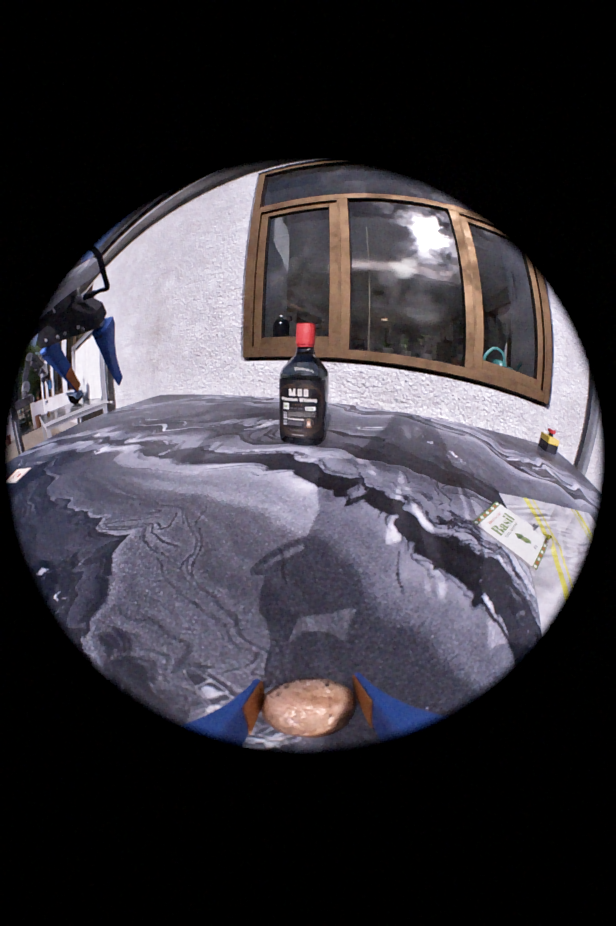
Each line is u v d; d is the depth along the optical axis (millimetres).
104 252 944
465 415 829
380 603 153
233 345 1074
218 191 646
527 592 117
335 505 278
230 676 93
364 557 201
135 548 184
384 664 102
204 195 671
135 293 1152
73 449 412
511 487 300
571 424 561
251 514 258
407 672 92
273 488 310
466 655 89
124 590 135
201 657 102
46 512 183
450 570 173
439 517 249
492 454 439
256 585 170
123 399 1590
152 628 112
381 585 170
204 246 874
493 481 323
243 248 835
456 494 293
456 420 852
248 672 98
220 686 83
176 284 1029
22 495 189
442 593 151
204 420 607
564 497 242
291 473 349
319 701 63
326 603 156
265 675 97
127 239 912
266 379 1088
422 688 76
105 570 146
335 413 686
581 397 476
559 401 572
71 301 98
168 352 1233
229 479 327
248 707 52
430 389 851
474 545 197
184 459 381
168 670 83
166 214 780
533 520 208
